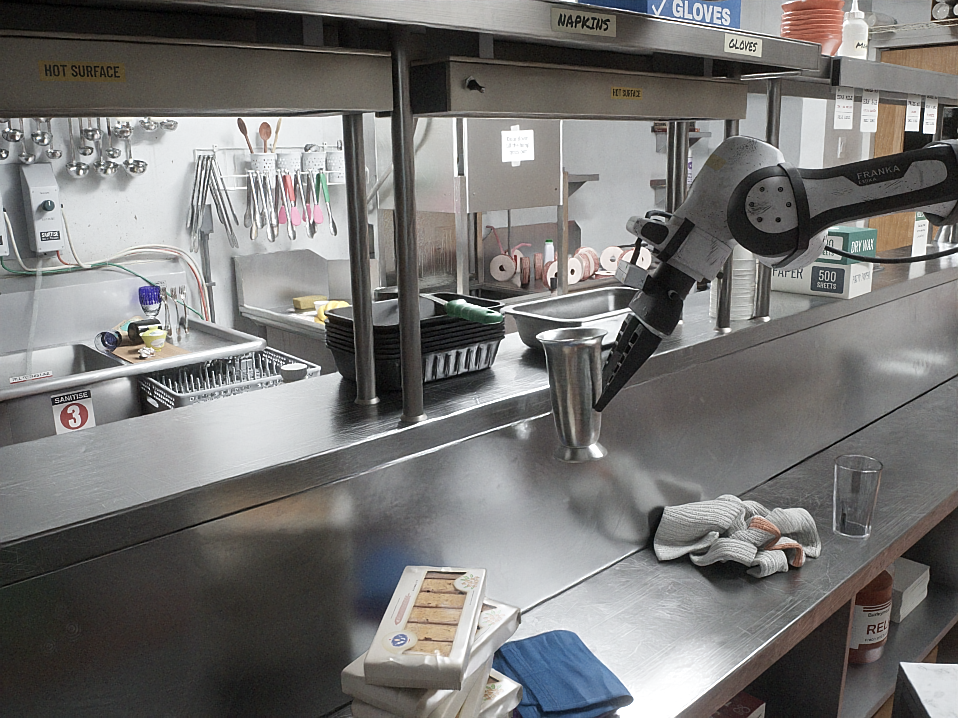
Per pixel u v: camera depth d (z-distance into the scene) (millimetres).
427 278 4130
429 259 4118
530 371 1226
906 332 2023
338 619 968
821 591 1223
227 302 3649
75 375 2522
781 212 884
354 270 1046
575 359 1051
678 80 1208
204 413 1058
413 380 1002
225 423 1017
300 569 920
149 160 3315
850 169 874
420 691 750
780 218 885
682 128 1453
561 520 1218
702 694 1000
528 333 1342
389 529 998
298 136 3745
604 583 1267
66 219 3047
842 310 1747
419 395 1010
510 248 4441
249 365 3126
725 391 1473
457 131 4359
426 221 4066
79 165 3118
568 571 1251
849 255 1037
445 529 1061
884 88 1579
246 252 3671
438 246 4143
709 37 1083
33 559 722
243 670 891
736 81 1310
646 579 1275
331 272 3919
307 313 3602
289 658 929
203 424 1015
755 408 1558
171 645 828
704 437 1451
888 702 1710
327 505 930
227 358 3357
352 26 976
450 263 4214
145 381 2717
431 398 1103
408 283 973
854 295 1762
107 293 3224
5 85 633
